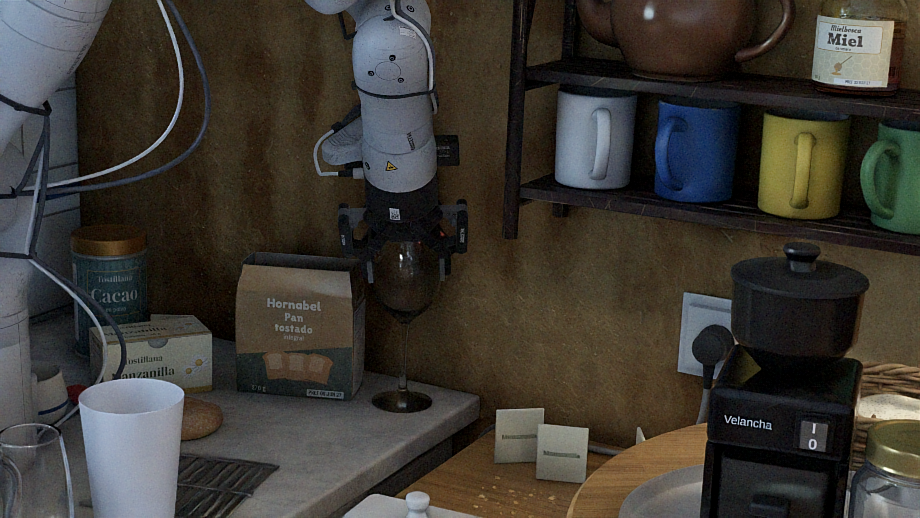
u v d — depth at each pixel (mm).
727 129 1400
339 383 1655
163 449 1217
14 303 1363
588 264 1601
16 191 1326
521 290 1648
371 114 1386
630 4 1367
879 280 1451
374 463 1495
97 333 1641
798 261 1072
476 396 1693
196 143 1323
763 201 1384
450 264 1575
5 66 1237
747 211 1394
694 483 1229
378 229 1526
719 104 1456
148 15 1819
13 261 1369
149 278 1911
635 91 1390
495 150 1626
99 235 1753
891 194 1321
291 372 1660
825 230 1330
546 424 1511
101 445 1204
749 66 1468
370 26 1314
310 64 1719
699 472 1234
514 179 1462
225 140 1803
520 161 1461
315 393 1663
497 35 1594
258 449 1514
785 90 1348
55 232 1904
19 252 1372
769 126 1363
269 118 1764
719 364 1538
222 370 1747
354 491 1465
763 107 1470
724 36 1355
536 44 1574
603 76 1402
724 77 1428
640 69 1394
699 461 1287
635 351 1596
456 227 1530
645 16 1355
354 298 1636
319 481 1441
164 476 1227
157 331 1656
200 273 1867
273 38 1736
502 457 1562
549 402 1662
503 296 1661
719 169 1408
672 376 1581
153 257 1900
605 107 1435
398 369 1752
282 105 1751
